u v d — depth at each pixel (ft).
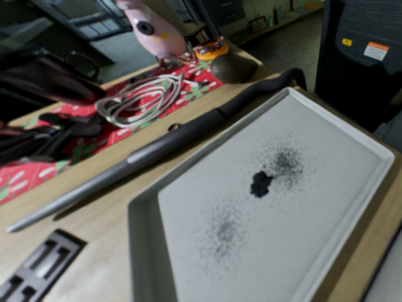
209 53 1.168
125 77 1.264
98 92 1.034
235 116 0.809
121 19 12.774
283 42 7.744
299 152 0.614
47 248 0.486
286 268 0.398
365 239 0.427
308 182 0.533
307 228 0.449
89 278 0.441
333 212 0.467
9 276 0.457
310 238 0.433
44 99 3.101
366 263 0.396
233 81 0.898
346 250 0.416
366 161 0.558
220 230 0.471
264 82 0.831
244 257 0.422
